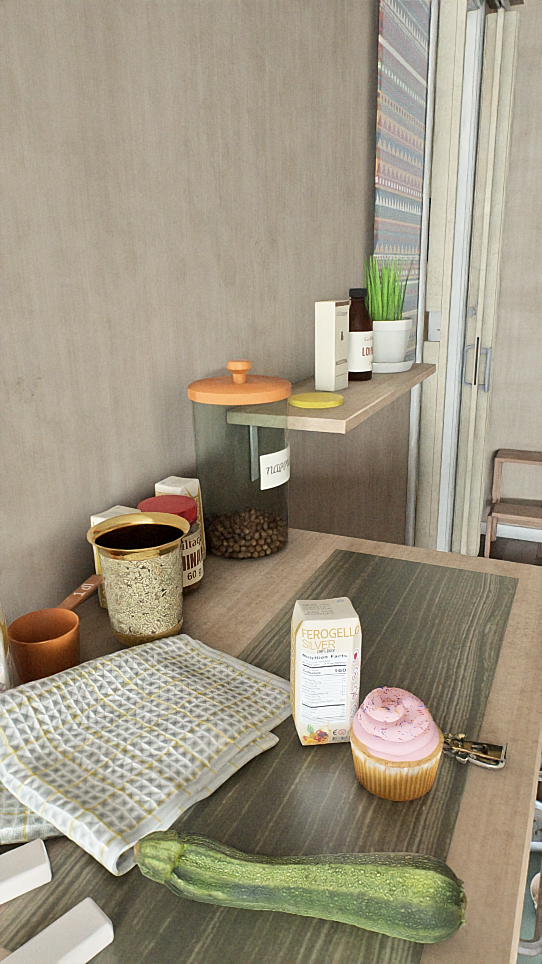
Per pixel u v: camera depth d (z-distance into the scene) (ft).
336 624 1.500
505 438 9.582
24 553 2.056
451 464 8.768
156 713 1.616
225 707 1.658
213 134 2.765
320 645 1.496
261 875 1.163
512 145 8.528
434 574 2.457
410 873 1.106
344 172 4.169
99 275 2.228
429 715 1.470
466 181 7.745
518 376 9.274
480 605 2.227
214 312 2.927
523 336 9.103
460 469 8.829
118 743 1.518
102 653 2.000
